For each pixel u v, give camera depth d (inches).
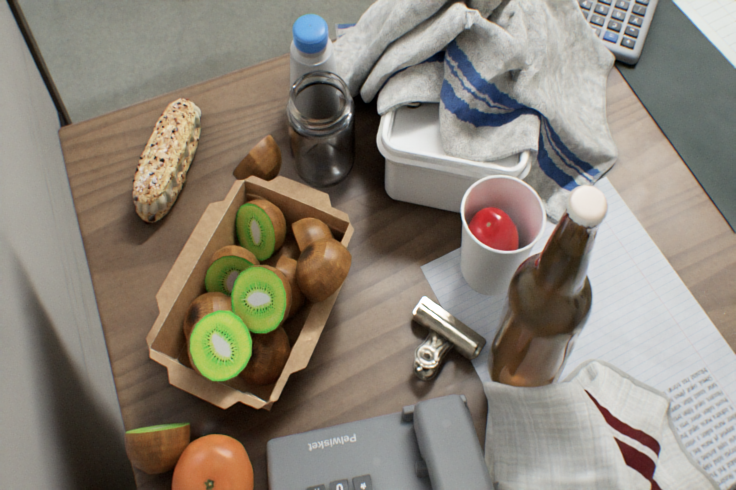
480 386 28.07
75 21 78.51
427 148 29.61
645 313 29.60
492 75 28.56
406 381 28.13
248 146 33.42
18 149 45.10
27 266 38.15
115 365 28.34
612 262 30.70
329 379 28.14
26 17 78.70
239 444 25.50
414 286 30.09
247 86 35.12
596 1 37.05
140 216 31.10
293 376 28.18
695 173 32.84
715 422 27.50
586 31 34.64
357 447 25.85
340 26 36.84
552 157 32.56
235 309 26.60
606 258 30.79
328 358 28.54
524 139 28.91
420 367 28.30
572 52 34.42
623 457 26.27
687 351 28.84
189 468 24.61
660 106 34.66
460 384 28.10
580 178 32.52
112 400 50.25
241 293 26.51
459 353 28.70
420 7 29.93
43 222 45.74
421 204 31.55
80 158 32.98
